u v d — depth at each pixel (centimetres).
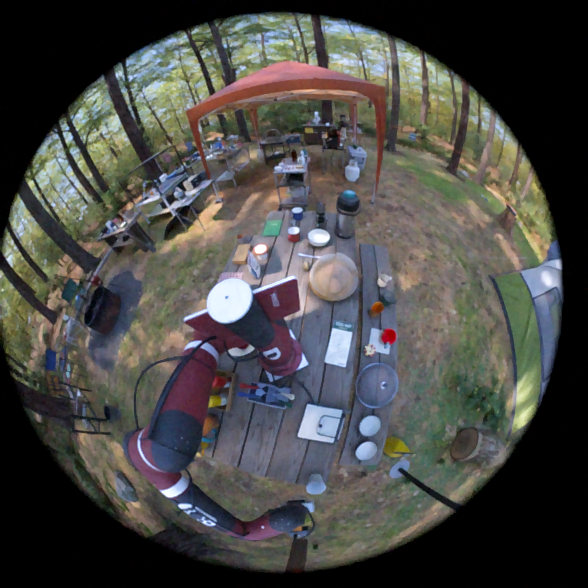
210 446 59.0
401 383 118.0
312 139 468.8
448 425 77.2
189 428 20.9
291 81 100.7
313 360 77.0
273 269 107.4
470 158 489.6
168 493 12.3
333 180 303.4
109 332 195.3
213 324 35.5
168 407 21.8
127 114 188.6
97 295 204.1
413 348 130.9
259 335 35.3
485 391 73.5
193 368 33.2
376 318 111.7
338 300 89.5
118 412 122.8
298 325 87.0
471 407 74.1
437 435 76.8
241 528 11.4
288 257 110.6
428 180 301.6
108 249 365.2
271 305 37.1
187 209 330.3
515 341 69.0
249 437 61.2
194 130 176.0
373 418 77.7
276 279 103.3
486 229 189.0
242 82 127.2
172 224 285.4
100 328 177.6
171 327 183.4
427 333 134.1
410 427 93.1
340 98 229.6
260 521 14.9
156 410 17.7
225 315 25.2
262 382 74.9
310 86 104.5
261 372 77.6
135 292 228.1
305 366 76.1
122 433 109.0
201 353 38.8
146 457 12.8
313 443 56.5
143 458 12.8
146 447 14.0
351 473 83.0
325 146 260.9
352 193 85.2
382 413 78.7
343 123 230.3
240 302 25.9
